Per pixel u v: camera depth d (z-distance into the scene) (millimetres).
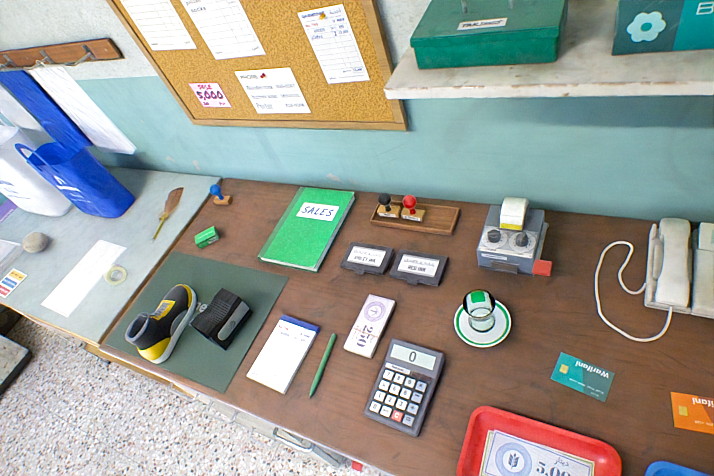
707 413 661
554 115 790
